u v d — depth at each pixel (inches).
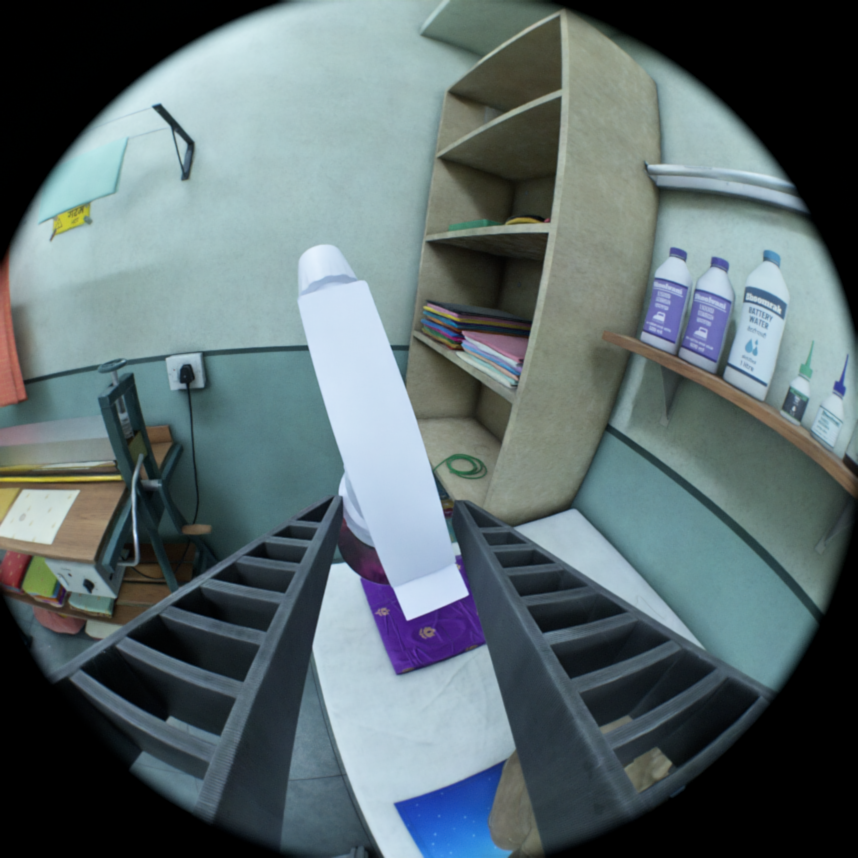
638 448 23.90
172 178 20.21
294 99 20.39
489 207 34.42
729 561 14.30
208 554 40.36
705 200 12.54
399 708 12.83
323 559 2.50
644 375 22.77
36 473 15.77
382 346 2.56
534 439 24.09
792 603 7.57
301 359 38.27
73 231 15.97
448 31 16.38
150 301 26.66
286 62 16.33
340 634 16.77
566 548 25.55
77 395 26.04
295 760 22.96
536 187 30.21
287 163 25.23
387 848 4.56
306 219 29.84
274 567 1.98
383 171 29.52
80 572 13.86
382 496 2.49
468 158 27.85
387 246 34.88
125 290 24.30
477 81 20.27
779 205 6.23
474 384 47.64
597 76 9.53
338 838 12.52
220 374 34.93
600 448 28.22
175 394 33.41
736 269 12.37
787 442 10.47
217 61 12.20
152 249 23.71
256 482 44.24
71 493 17.57
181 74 11.04
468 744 10.90
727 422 15.49
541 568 2.18
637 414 23.86
